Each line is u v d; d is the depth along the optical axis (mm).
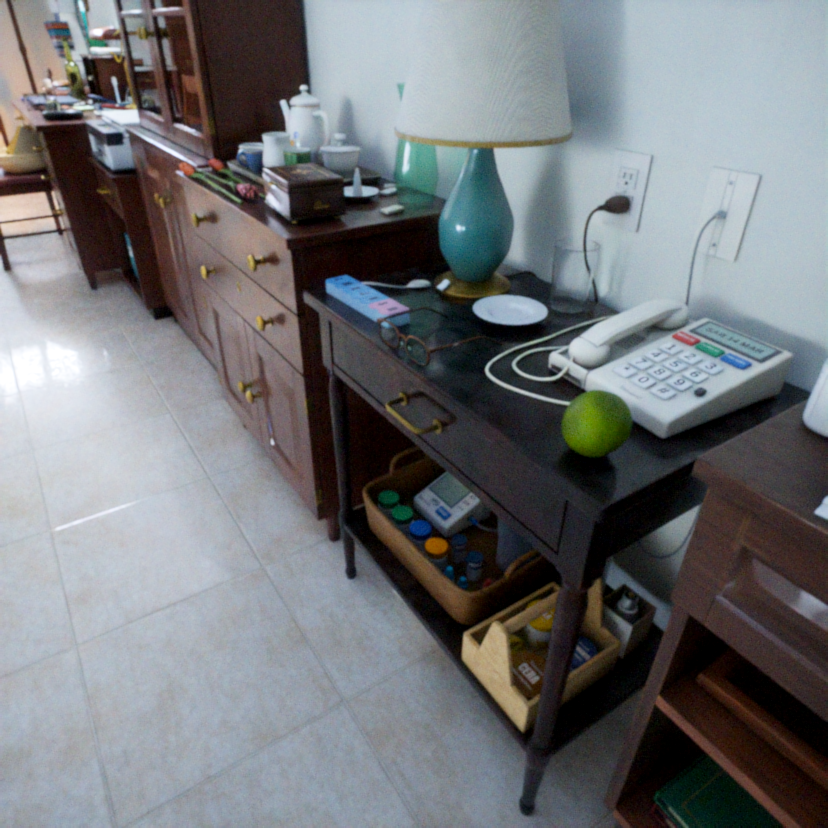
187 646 1296
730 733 671
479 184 971
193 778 1068
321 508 1450
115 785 1058
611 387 739
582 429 625
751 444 547
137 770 1079
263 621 1351
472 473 820
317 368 1255
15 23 5107
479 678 1017
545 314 960
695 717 687
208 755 1102
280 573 1470
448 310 1009
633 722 764
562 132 887
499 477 768
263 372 1509
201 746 1116
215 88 1594
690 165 864
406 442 1504
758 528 514
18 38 5162
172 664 1259
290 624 1345
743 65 768
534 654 1015
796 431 565
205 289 1728
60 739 1125
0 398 2156
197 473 1799
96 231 2923
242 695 1201
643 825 838
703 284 900
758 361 736
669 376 735
